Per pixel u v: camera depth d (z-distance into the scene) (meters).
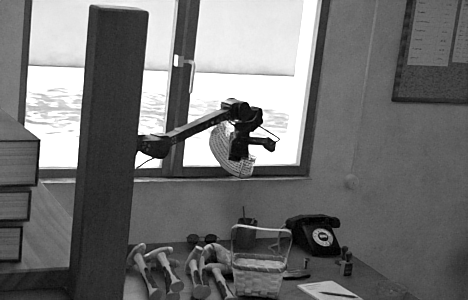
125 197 0.811
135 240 3.481
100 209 0.803
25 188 0.839
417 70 3.823
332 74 3.664
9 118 0.906
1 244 0.830
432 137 3.965
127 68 0.780
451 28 3.838
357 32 3.663
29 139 0.833
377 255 4.004
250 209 3.664
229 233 3.651
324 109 3.691
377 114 3.809
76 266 0.815
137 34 0.776
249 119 3.202
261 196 3.671
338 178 3.809
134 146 0.802
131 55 0.779
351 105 3.742
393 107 3.834
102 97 0.777
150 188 3.451
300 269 3.371
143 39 0.780
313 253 3.551
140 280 3.125
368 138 3.821
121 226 0.816
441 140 3.990
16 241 0.834
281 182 3.694
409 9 3.719
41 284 0.831
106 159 0.794
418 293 4.164
